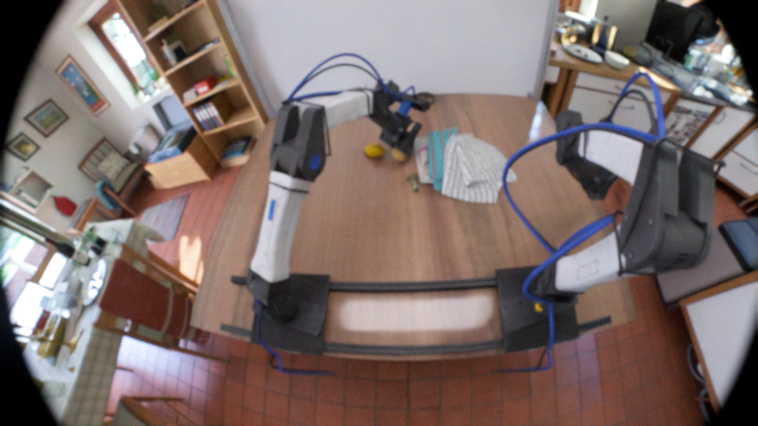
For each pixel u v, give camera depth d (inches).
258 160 36.53
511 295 19.78
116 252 31.62
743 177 36.96
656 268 6.61
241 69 55.85
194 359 46.64
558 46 42.04
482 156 27.91
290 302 20.38
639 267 6.41
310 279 23.28
